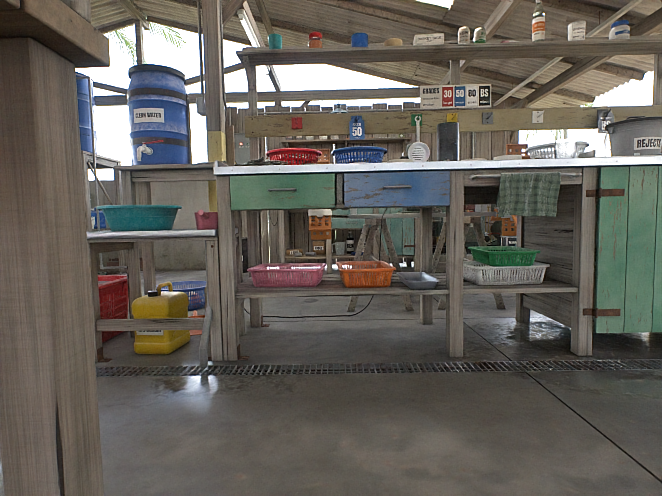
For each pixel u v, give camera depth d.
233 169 1.690
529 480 0.936
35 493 0.397
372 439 1.124
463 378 1.536
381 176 1.693
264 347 1.965
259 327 2.338
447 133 1.835
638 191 1.679
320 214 2.802
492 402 1.332
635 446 1.063
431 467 0.992
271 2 4.174
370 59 2.228
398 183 1.694
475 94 2.273
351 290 1.791
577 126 2.261
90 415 0.439
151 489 0.932
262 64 2.266
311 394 1.423
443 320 2.409
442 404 1.326
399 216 2.731
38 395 0.389
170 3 4.784
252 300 2.331
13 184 0.374
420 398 1.373
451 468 0.987
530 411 1.265
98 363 1.788
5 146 0.371
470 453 1.047
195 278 4.459
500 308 2.664
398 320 2.431
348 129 2.285
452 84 2.275
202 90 2.364
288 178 1.701
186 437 1.155
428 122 2.274
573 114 2.257
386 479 0.950
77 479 0.415
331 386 1.488
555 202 1.640
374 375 1.584
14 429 0.392
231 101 5.126
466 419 1.224
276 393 1.437
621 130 2.003
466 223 2.631
